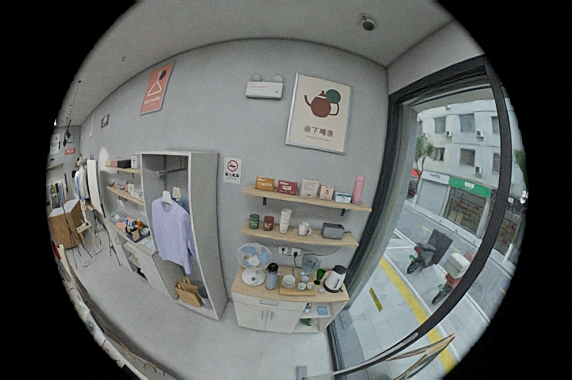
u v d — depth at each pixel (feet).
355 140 3.175
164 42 1.487
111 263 2.940
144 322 1.850
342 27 1.629
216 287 3.709
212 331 3.092
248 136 3.209
